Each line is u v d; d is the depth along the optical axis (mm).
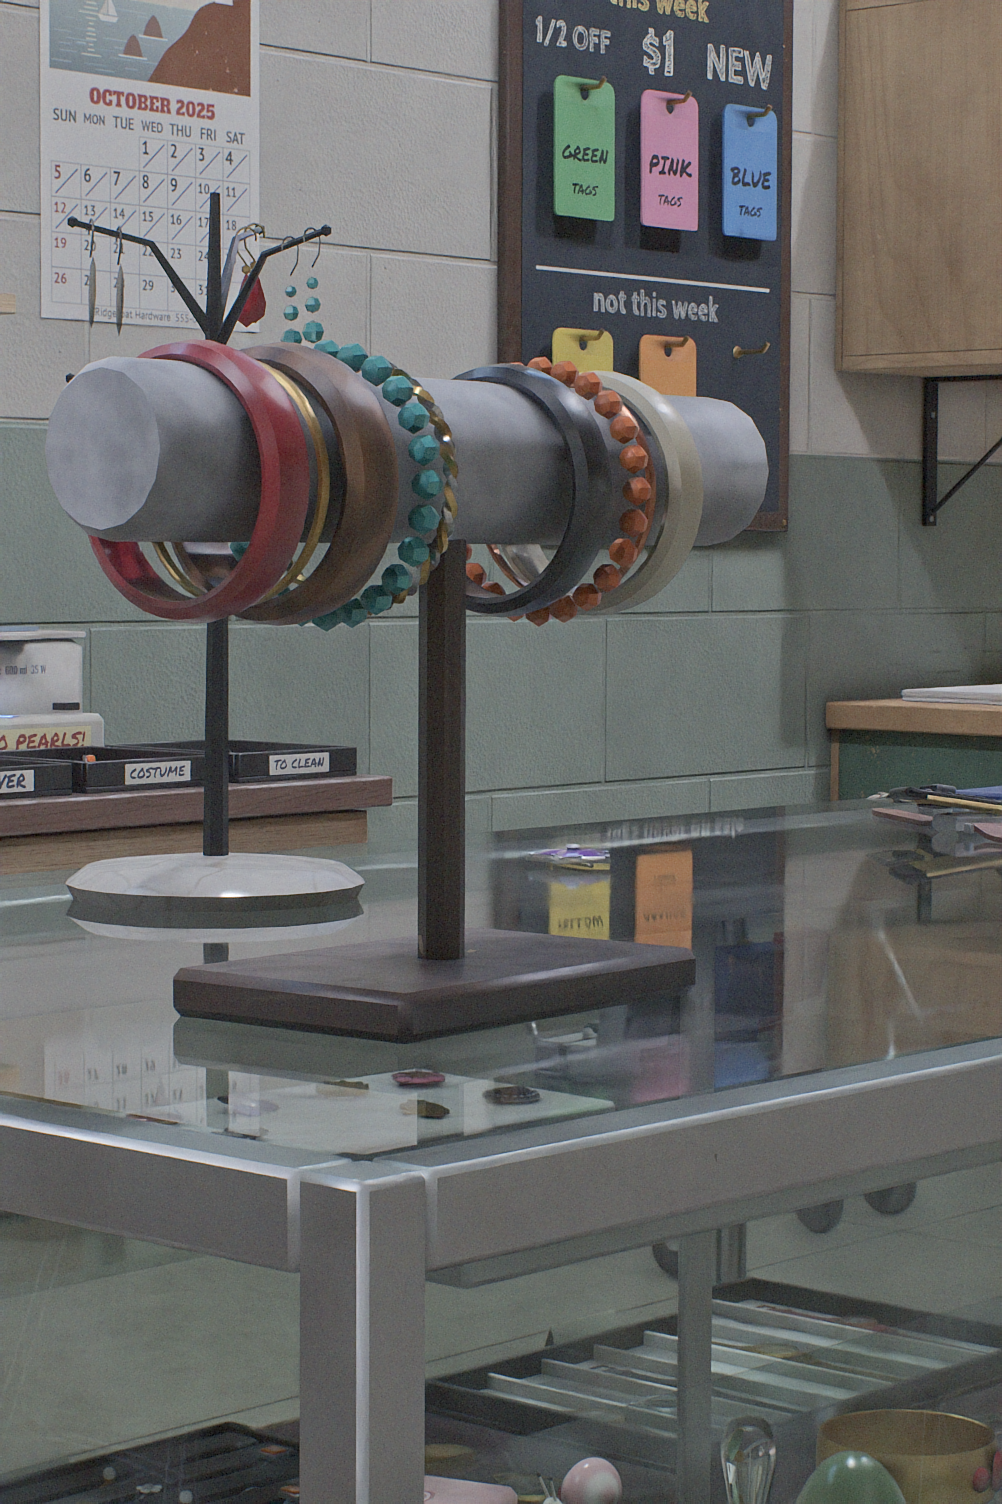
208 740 1262
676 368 3957
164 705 3419
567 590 971
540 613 994
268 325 3505
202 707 3459
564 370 983
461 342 3729
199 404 847
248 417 859
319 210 3553
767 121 4068
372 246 3616
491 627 3790
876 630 4353
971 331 4111
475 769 3781
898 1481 1188
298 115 3523
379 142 3616
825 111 4217
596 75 3852
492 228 3759
